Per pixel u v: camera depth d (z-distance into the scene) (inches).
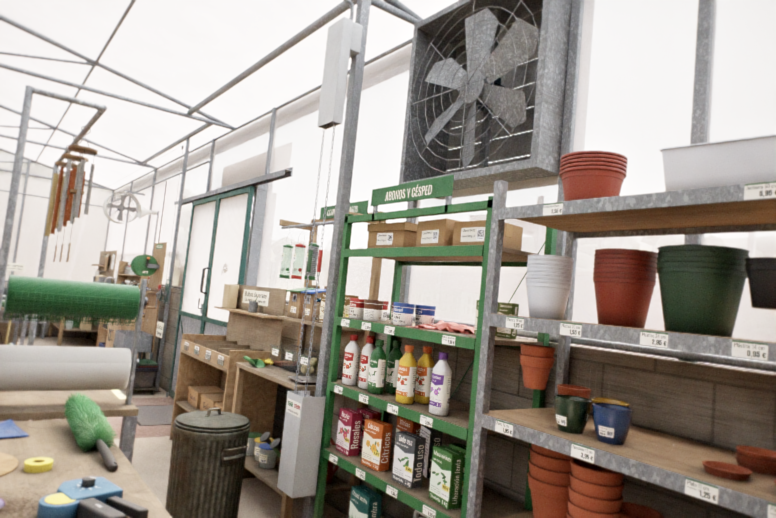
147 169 353.90
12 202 67.02
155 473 148.57
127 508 41.54
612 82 93.90
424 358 100.96
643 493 77.25
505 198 79.97
